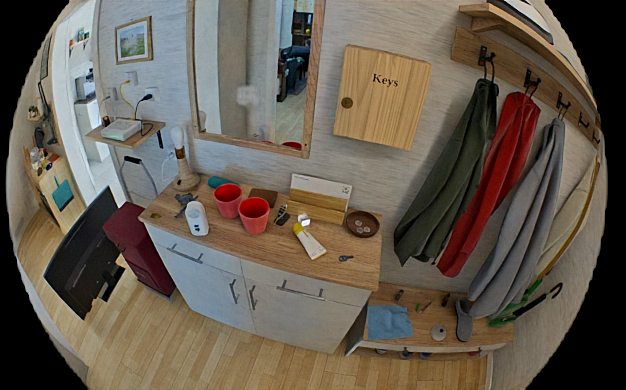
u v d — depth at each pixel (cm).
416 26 61.6
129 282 153.5
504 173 70.1
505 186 76.4
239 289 101.0
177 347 124.0
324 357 132.7
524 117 61.2
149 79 93.3
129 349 111.0
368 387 115.3
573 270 66.1
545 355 50.7
